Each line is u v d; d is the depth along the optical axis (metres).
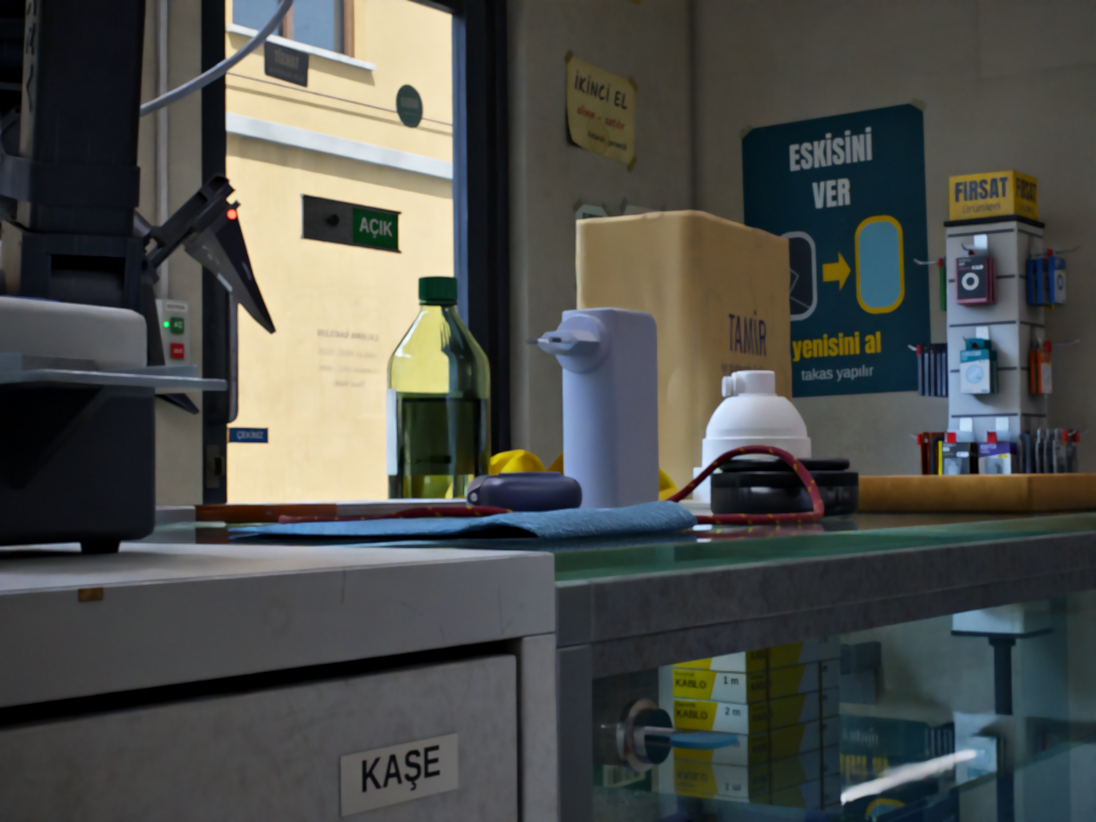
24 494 0.529
